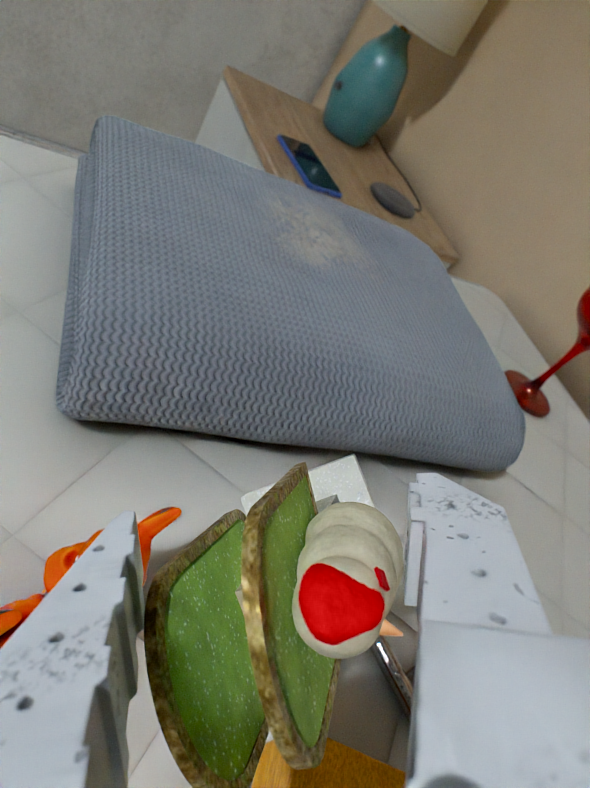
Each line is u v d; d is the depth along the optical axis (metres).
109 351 0.303
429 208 1.117
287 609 0.090
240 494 0.372
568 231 0.857
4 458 0.307
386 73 1.017
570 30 0.894
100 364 0.302
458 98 1.085
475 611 0.072
